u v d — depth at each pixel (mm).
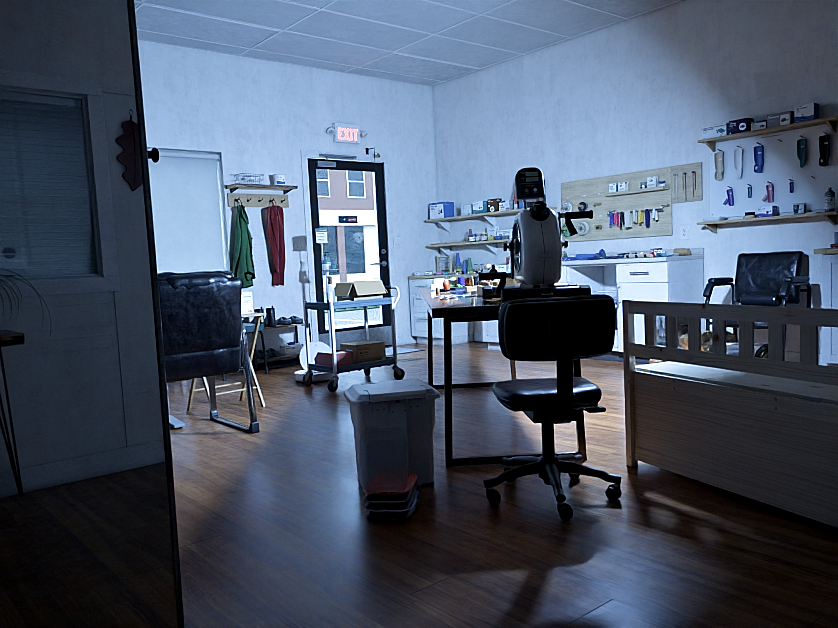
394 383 3144
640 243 6554
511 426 4060
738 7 5700
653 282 5869
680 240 6250
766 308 2502
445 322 3263
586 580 2110
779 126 5379
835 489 2339
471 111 8049
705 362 2770
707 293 5536
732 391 2677
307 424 4370
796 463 2461
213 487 3194
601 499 2792
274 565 2324
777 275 5481
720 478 2763
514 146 7608
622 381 5300
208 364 4037
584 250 7037
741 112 5752
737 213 5830
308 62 7263
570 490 2914
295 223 7383
